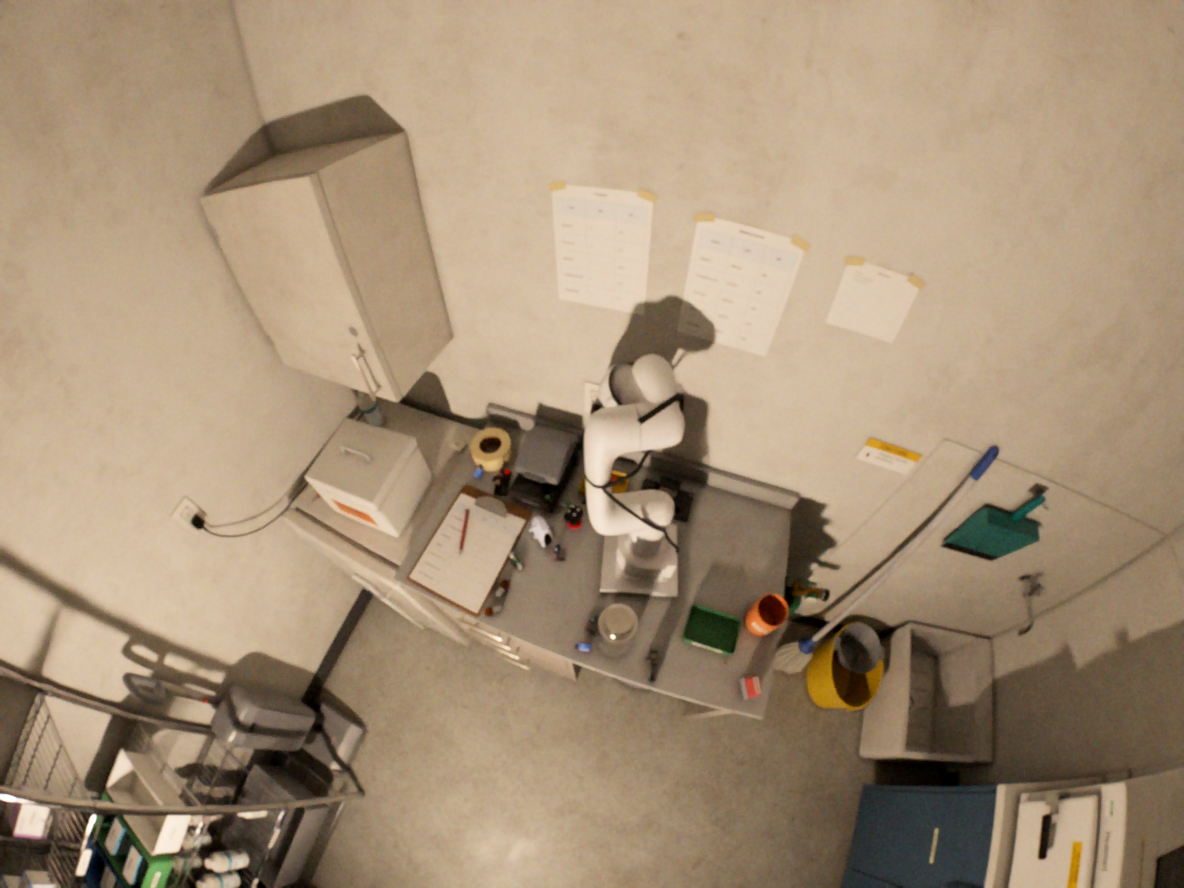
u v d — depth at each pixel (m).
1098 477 0.567
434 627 1.549
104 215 0.427
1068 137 0.257
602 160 0.627
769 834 1.140
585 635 0.903
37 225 0.285
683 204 0.640
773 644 0.872
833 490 1.014
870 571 1.222
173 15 0.338
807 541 1.229
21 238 0.260
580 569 1.007
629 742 1.430
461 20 0.482
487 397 1.268
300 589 1.323
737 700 0.796
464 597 0.950
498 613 0.932
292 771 1.117
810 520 1.144
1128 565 0.635
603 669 0.853
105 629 0.554
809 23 0.353
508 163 0.682
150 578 0.706
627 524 0.779
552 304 0.911
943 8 0.248
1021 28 0.201
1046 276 0.414
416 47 0.531
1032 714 0.844
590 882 1.062
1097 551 0.692
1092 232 0.316
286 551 1.232
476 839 1.157
